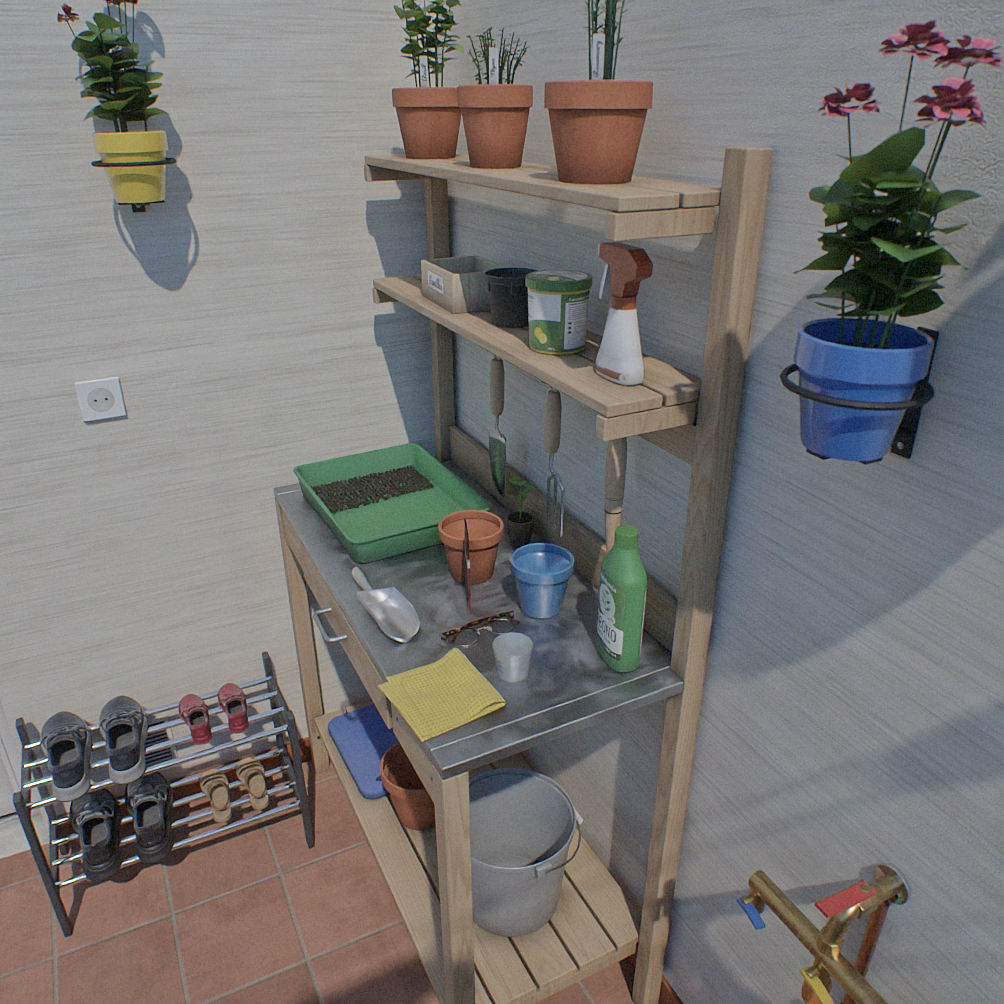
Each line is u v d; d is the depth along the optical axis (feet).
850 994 3.185
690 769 4.484
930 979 3.283
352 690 7.476
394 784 5.749
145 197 4.758
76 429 5.525
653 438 4.036
